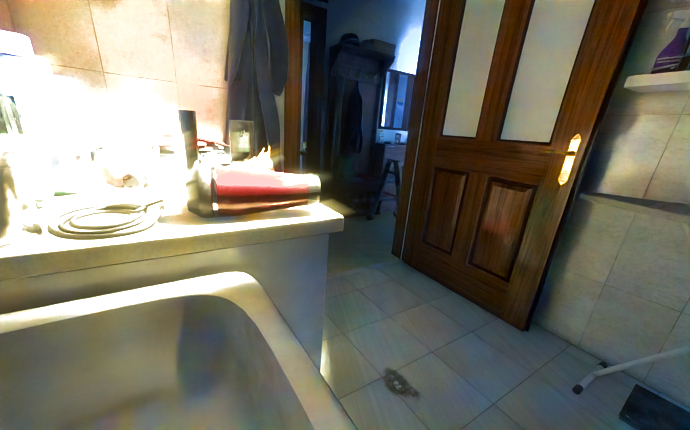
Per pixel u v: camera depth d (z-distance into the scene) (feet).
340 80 10.345
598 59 4.110
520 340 5.237
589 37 4.168
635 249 4.399
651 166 4.168
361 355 4.631
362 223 11.169
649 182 4.201
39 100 1.937
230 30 3.981
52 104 2.031
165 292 1.210
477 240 6.034
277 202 1.593
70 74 3.604
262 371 1.035
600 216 4.691
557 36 4.523
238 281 1.334
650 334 4.383
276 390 0.931
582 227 4.905
